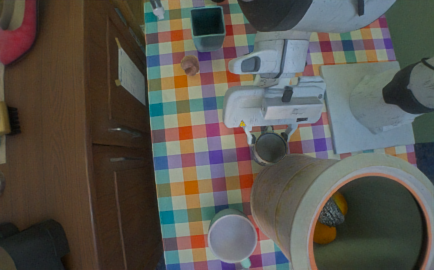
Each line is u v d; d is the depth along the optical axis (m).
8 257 0.249
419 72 0.288
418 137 0.482
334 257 0.322
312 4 0.119
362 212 0.334
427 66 0.274
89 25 0.367
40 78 0.328
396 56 0.514
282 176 0.330
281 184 0.311
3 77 0.327
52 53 0.332
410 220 0.240
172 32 0.468
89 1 0.371
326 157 0.447
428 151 1.256
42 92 0.326
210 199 0.437
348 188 0.368
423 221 0.222
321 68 0.452
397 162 0.210
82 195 0.313
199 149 0.445
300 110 0.227
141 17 1.112
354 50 0.470
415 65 0.307
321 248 0.362
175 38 0.466
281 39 0.216
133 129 0.560
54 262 0.271
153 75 0.458
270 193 0.335
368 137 0.438
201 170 0.442
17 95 0.325
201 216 0.434
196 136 0.448
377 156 0.212
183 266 0.424
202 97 0.455
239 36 0.468
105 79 0.419
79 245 0.306
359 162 0.209
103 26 0.425
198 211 0.434
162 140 0.446
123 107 0.505
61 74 0.329
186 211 0.434
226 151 0.446
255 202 0.404
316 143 0.449
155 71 0.459
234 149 0.446
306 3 0.115
